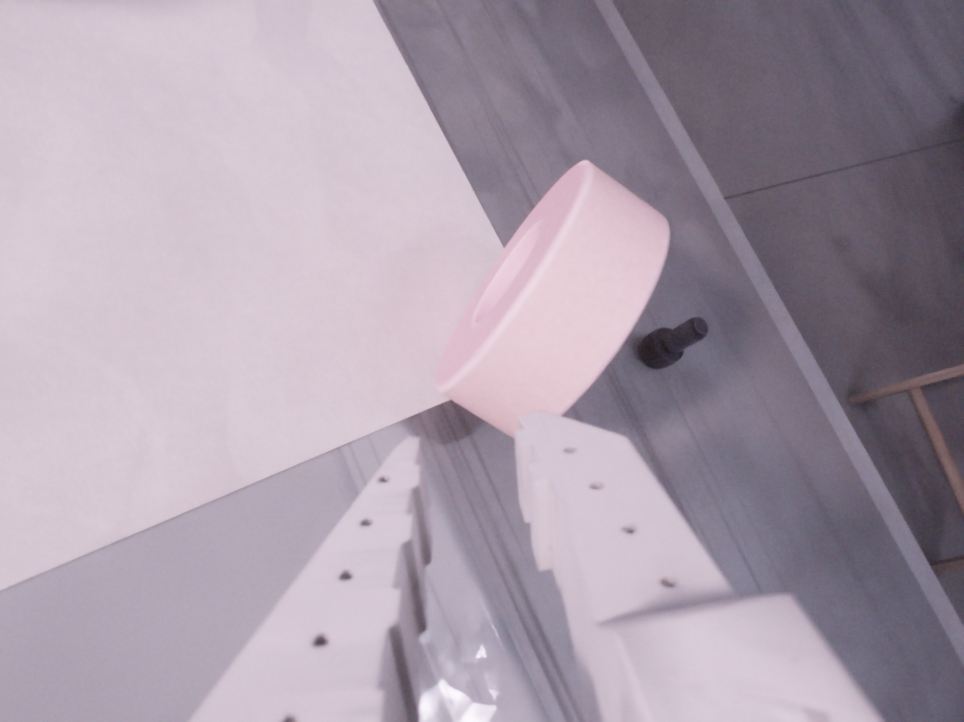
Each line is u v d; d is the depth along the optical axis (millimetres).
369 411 179
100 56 185
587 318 140
